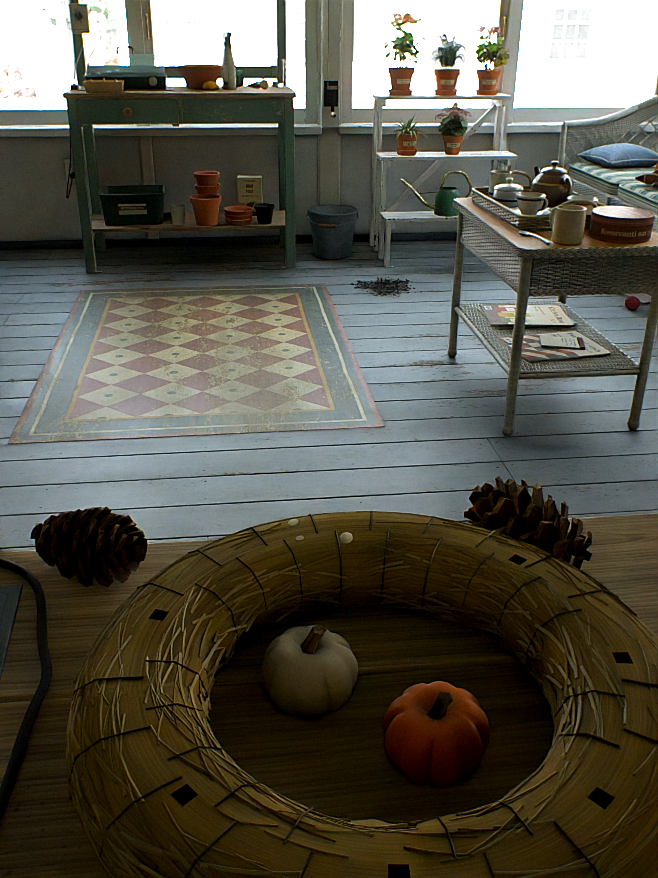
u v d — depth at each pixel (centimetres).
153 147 433.7
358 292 381.6
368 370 297.6
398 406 270.2
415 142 414.2
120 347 315.8
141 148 431.7
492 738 45.7
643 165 418.1
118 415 262.2
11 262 423.5
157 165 437.8
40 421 257.9
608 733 39.5
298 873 32.8
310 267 418.9
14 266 416.8
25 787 42.6
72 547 55.1
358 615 55.0
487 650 52.0
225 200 449.4
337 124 433.6
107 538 55.7
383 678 49.8
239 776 37.5
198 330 333.4
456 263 294.0
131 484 224.1
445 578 52.1
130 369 296.2
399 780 43.1
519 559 52.5
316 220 425.4
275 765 43.9
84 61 402.7
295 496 219.1
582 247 226.9
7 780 42.2
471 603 51.2
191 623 46.5
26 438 247.5
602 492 222.1
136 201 403.0
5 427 254.6
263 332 331.8
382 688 49.0
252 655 51.5
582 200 239.9
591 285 234.6
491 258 258.8
